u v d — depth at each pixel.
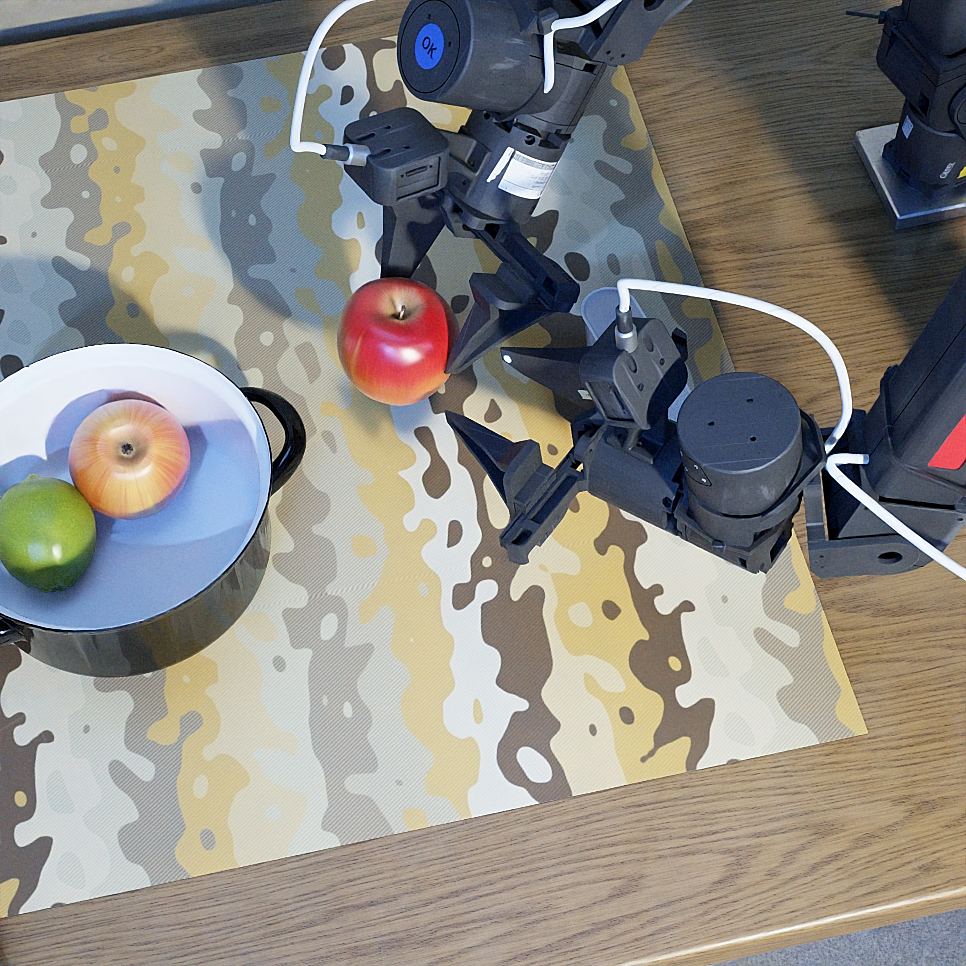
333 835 1.007
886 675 1.055
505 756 1.031
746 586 1.088
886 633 1.070
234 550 1.107
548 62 0.930
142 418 1.077
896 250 1.231
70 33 1.416
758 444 0.880
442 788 1.021
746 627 1.073
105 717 1.049
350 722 1.044
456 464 1.141
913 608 1.079
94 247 1.245
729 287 1.216
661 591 1.088
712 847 1.000
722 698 1.048
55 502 1.064
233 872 0.997
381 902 0.986
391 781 1.024
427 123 0.963
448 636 1.074
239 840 1.006
